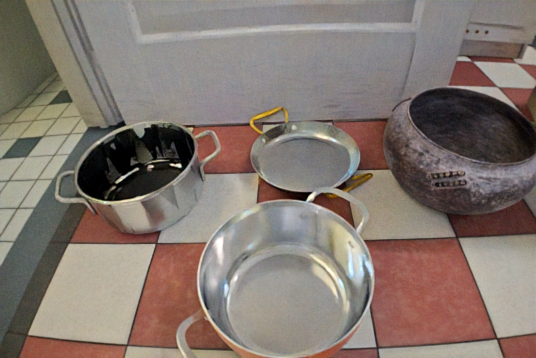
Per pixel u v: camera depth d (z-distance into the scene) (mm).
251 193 693
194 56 729
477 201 480
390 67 741
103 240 623
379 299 510
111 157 698
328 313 496
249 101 819
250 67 749
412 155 517
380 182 696
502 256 547
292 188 693
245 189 703
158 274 564
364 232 605
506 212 616
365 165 737
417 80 763
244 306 512
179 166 761
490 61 1109
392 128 570
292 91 796
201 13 660
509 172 458
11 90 1029
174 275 561
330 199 668
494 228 591
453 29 663
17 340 479
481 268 534
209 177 736
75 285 553
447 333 462
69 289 548
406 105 598
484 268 533
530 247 554
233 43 706
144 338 484
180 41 702
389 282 530
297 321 490
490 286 509
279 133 813
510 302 485
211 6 648
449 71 740
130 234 631
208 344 475
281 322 490
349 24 677
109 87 852
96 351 470
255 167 710
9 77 1008
